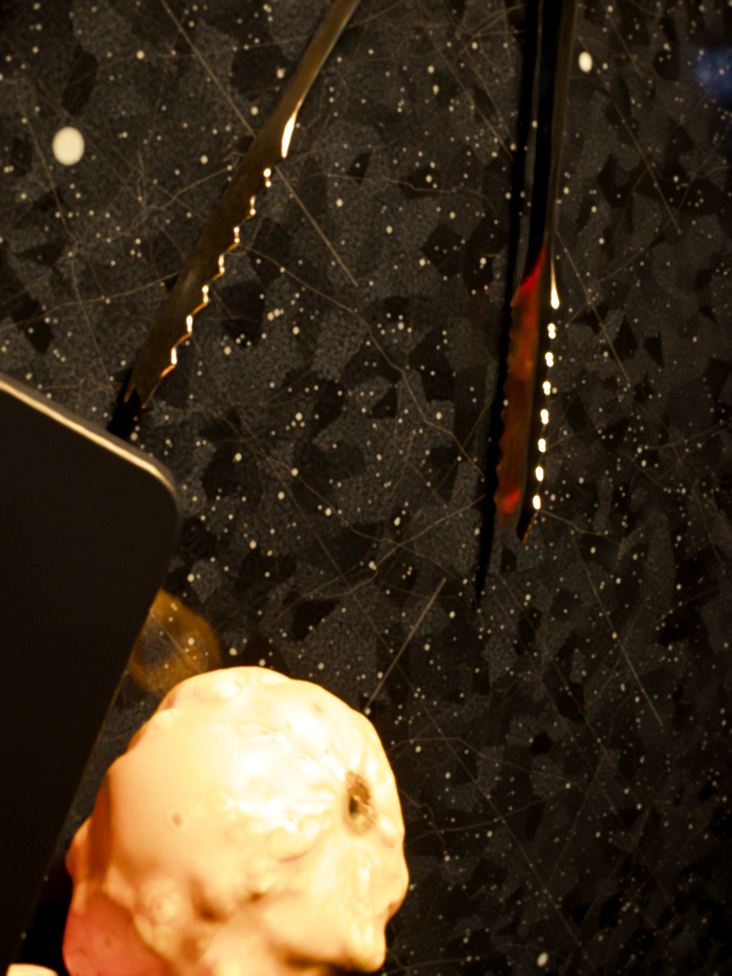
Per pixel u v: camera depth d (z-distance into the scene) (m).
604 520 0.306
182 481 0.229
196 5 0.215
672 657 0.334
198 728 0.191
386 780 0.207
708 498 0.334
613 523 0.309
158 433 0.224
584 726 0.314
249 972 0.183
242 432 0.235
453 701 0.282
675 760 0.343
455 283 0.264
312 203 0.238
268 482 0.241
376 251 0.249
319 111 0.235
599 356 0.296
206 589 0.235
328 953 0.189
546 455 0.289
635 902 0.343
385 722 0.269
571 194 0.283
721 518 0.339
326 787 0.193
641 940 0.349
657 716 0.334
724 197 0.321
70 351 0.210
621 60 0.288
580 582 0.304
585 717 0.313
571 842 0.318
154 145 0.214
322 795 0.192
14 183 0.198
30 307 0.204
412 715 0.274
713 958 0.379
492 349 0.274
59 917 0.223
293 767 0.191
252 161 0.215
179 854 0.180
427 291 0.259
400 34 0.245
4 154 0.196
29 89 0.197
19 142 0.197
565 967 0.326
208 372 0.229
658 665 0.330
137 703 0.229
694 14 0.304
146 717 0.231
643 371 0.308
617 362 0.301
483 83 0.261
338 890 0.190
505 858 0.302
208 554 0.235
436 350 0.263
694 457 0.327
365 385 0.253
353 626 0.260
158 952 0.181
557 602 0.299
